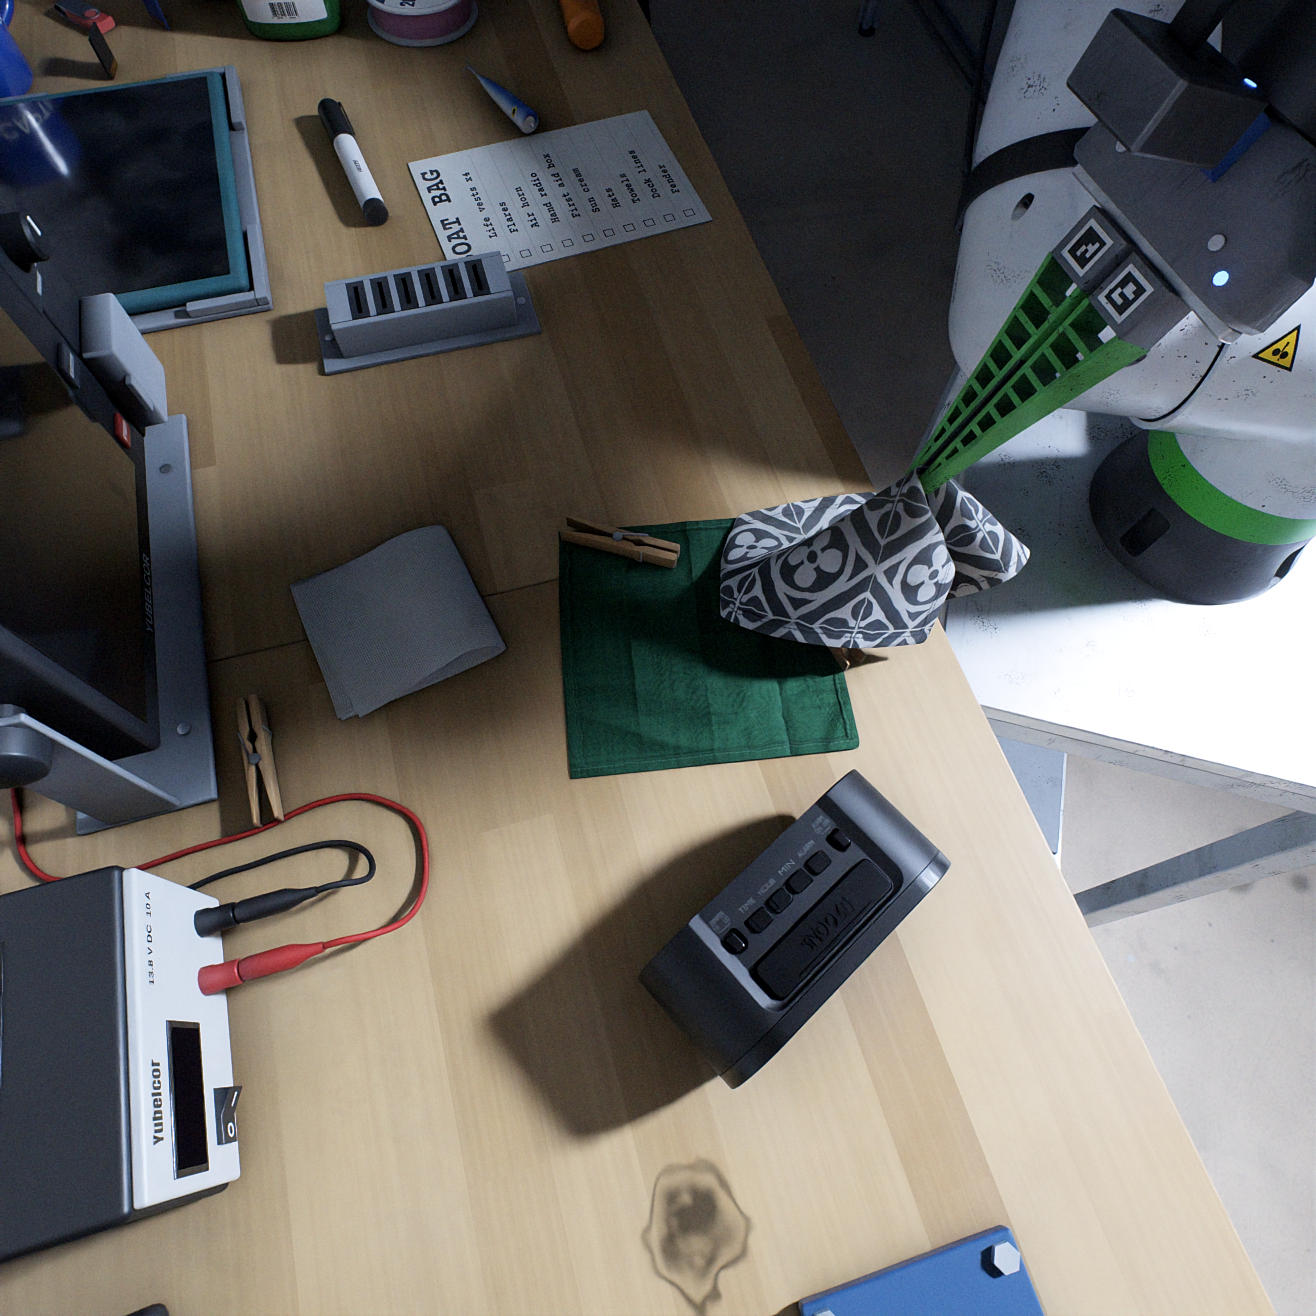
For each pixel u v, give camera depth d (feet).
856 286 6.162
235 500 1.728
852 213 6.490
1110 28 0.871
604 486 1.764
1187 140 0.874
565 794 1.485
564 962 1.368
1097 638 2.014
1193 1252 1.223
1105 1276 1.208
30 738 1.091
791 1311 1.182
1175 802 4.579
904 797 1.498
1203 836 4.504
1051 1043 1.335
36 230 1.262
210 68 2.250
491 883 1.418
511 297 1.858
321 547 1.686
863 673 1.598
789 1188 1.244
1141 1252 1.221
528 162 2.180
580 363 1.904
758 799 1.490
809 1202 1.237
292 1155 1.247
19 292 1.263
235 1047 1.305
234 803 1.465
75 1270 1.182
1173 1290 1.203
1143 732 1.915
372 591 1.608
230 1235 1.204
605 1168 1.249
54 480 1.218
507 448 1.799
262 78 2.306
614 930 1.391
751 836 1.462
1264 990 4.184
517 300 1.958
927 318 6.045
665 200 2.132
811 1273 1.201
